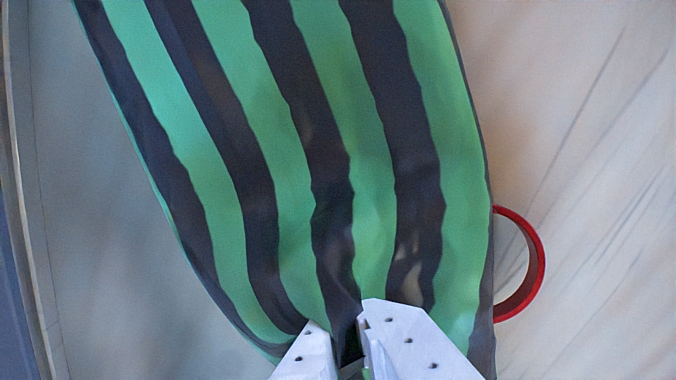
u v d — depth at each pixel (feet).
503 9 0.348
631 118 0.361
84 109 0.464
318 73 0.358
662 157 0.369
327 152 0.396
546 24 0.345
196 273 0.433
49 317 0.590
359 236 0.340
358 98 0.362
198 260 0.425
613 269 0.425
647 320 0.441
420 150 0.357
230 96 0.382
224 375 0.600
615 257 0.419
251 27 0.347
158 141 0.402
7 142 0.456
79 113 0.467
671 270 0.412
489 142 0.398
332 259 0.329
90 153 0.487
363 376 0.368
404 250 0.348
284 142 0.402
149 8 0.343
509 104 0.380
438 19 0.318
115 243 0.534
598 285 0.436
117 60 0.369
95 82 0.448
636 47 0.336
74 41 0.432
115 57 0.368
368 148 0.380
